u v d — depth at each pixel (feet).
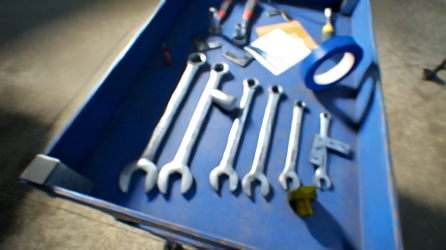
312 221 1.113
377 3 6.919
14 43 5.765
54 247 3.299
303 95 1.547
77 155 1.189
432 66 5.434
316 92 1.562
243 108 1.452
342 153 1.314
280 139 1.361
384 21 6.413
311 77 1.414
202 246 1.595
